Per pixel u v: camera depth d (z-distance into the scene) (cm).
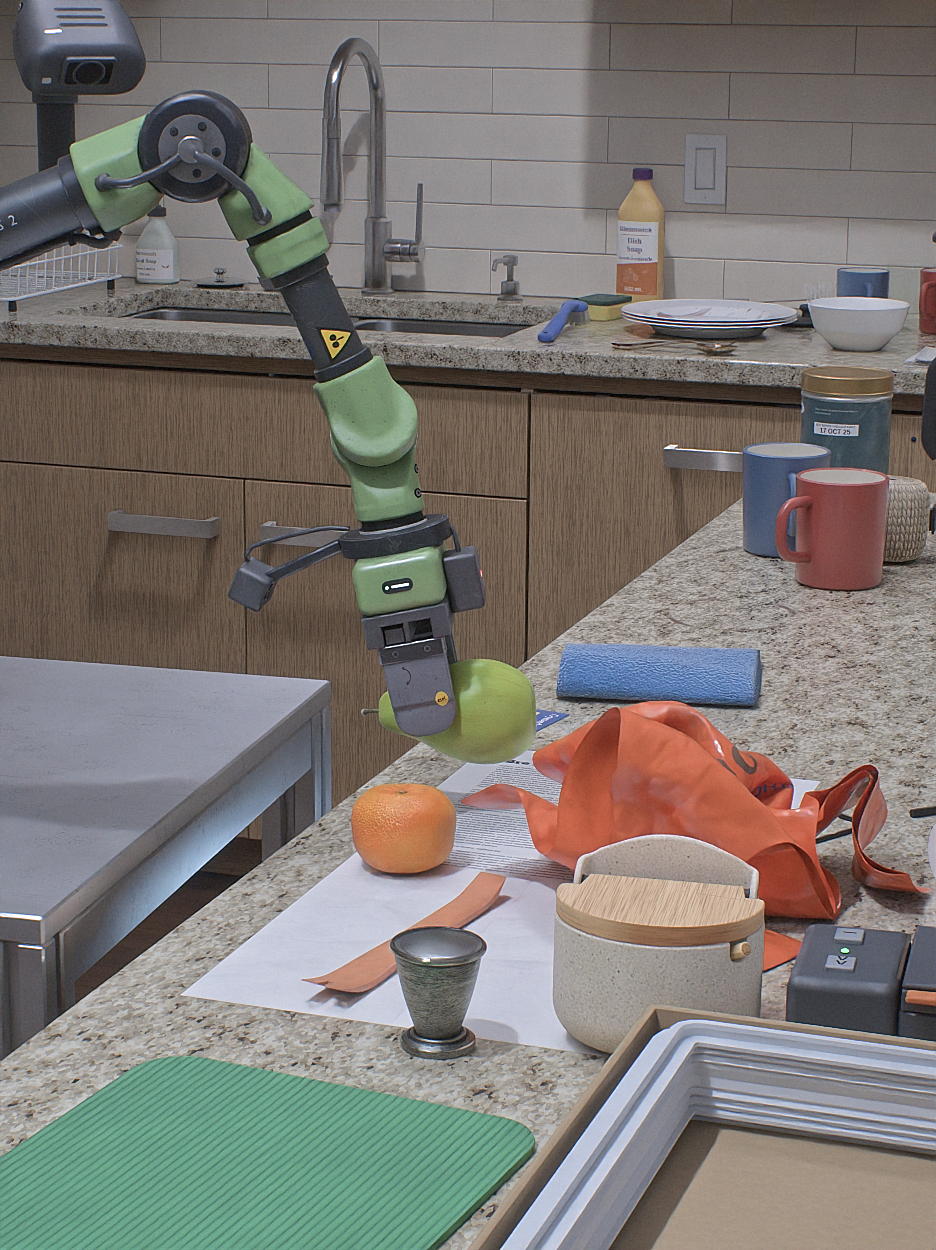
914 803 167.9
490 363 382.7
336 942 142.4
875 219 424.6
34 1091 122.9
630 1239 107.9
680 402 376.6
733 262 433.8
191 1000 134.1
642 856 130.9
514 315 435.9
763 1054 116.8
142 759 164.6
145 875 151.2
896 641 210.0
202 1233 108.1
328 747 184.3
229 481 402.6
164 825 153.1
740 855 142.2
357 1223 109.1
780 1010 133.5
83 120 466.9
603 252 440.8
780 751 179.2
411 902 148.7
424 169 447.9
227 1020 131.6
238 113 157.0
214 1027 130.7
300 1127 118.3
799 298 431.5
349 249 455.7
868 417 263.7
